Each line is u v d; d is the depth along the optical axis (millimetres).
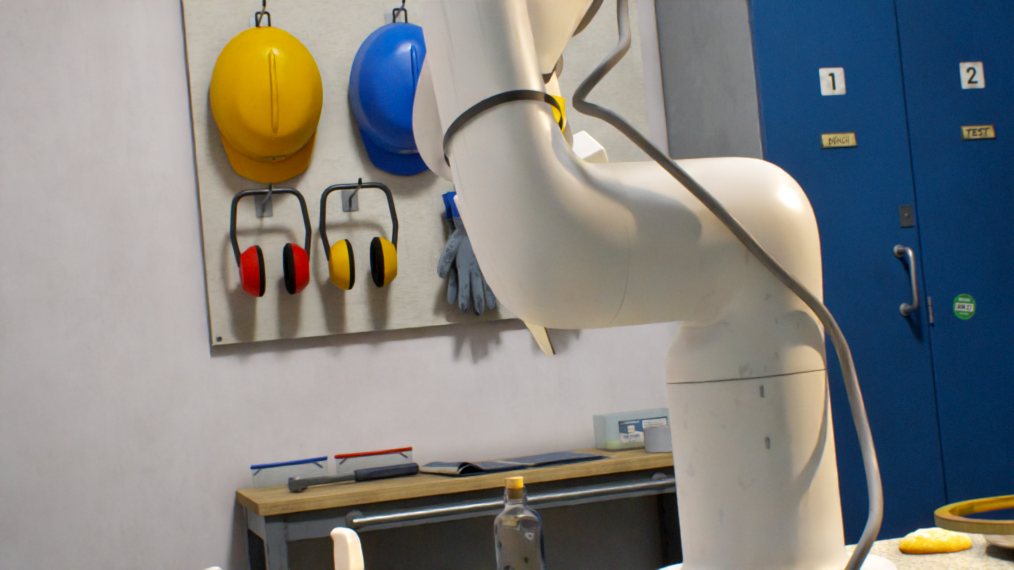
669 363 742
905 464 2777
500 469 2724
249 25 2919
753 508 710
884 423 2770
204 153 2879
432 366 3004
